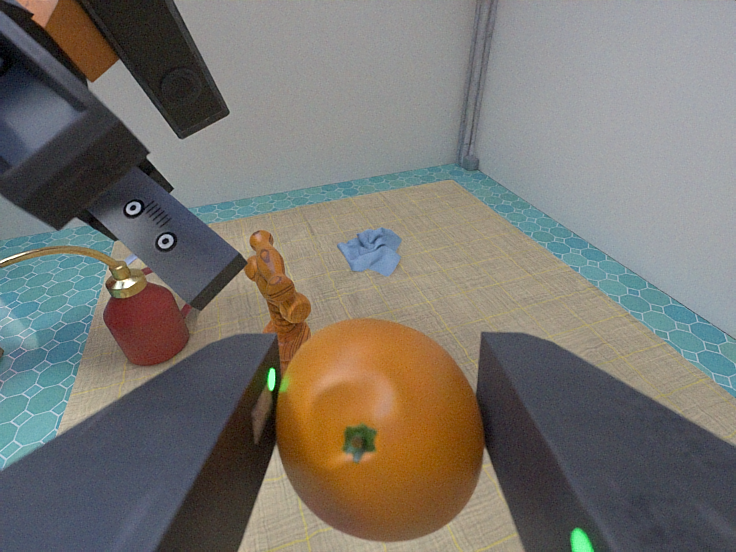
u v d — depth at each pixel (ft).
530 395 0.221
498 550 1.029
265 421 0.271
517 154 2.562
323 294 1.876
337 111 2.580
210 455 0.184
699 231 1.625
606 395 0.220
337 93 2.512
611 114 1.877
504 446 0.249
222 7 2.056
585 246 2.151
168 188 0.607
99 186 0.262
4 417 1.388
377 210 2.532
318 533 1.071
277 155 2.620
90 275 2.051
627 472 0.167
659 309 1.742
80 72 0.477
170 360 1.573
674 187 1.680
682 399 1.373
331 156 2.753
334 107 2.558
